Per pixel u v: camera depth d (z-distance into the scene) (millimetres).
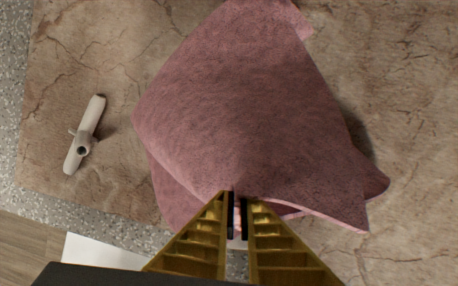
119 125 352
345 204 157
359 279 306
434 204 278
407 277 294
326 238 309
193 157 205
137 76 337
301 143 171
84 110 361
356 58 277
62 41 355
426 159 275
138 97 340
